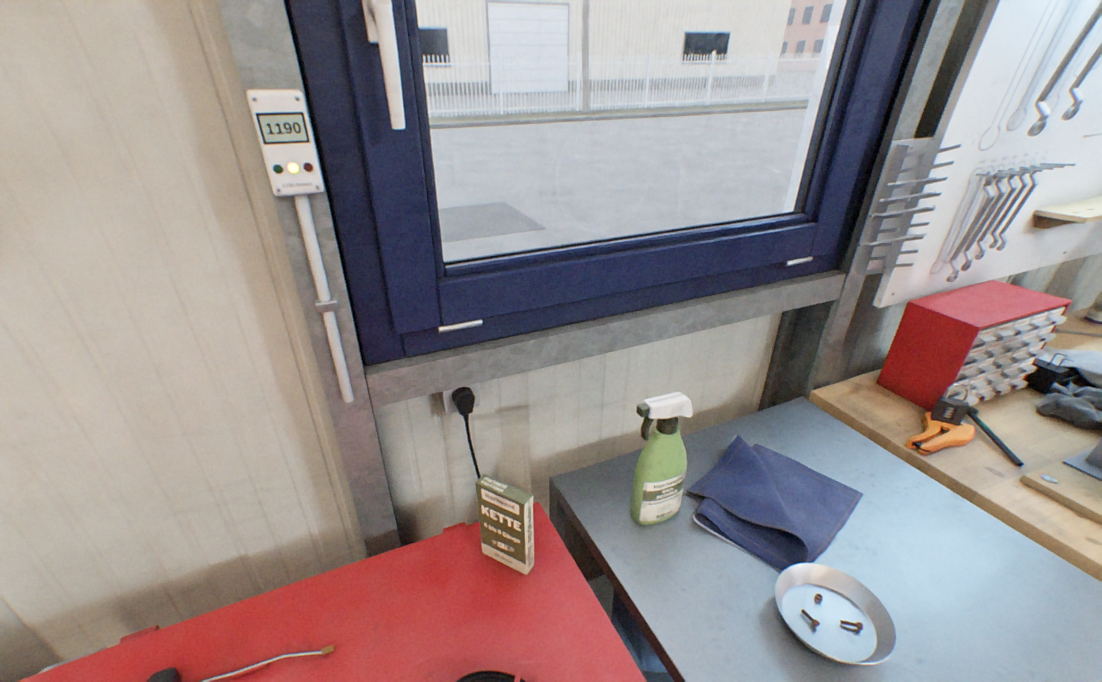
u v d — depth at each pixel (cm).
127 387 78.7
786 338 139.1
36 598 88.4
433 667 66.7
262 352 84.4
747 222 99.9
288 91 56.9
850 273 113.0
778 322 135.1
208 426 86.3
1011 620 76.1
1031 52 101.3
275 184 60.2
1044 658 71.8
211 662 67.7
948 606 77.6
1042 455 108.2
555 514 102.6
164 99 65.7
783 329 135.4
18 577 85.6
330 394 77.6
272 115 57.0
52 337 72.3
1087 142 122.7
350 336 74.7
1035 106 105.3
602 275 89.1
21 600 87.5
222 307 78.9
